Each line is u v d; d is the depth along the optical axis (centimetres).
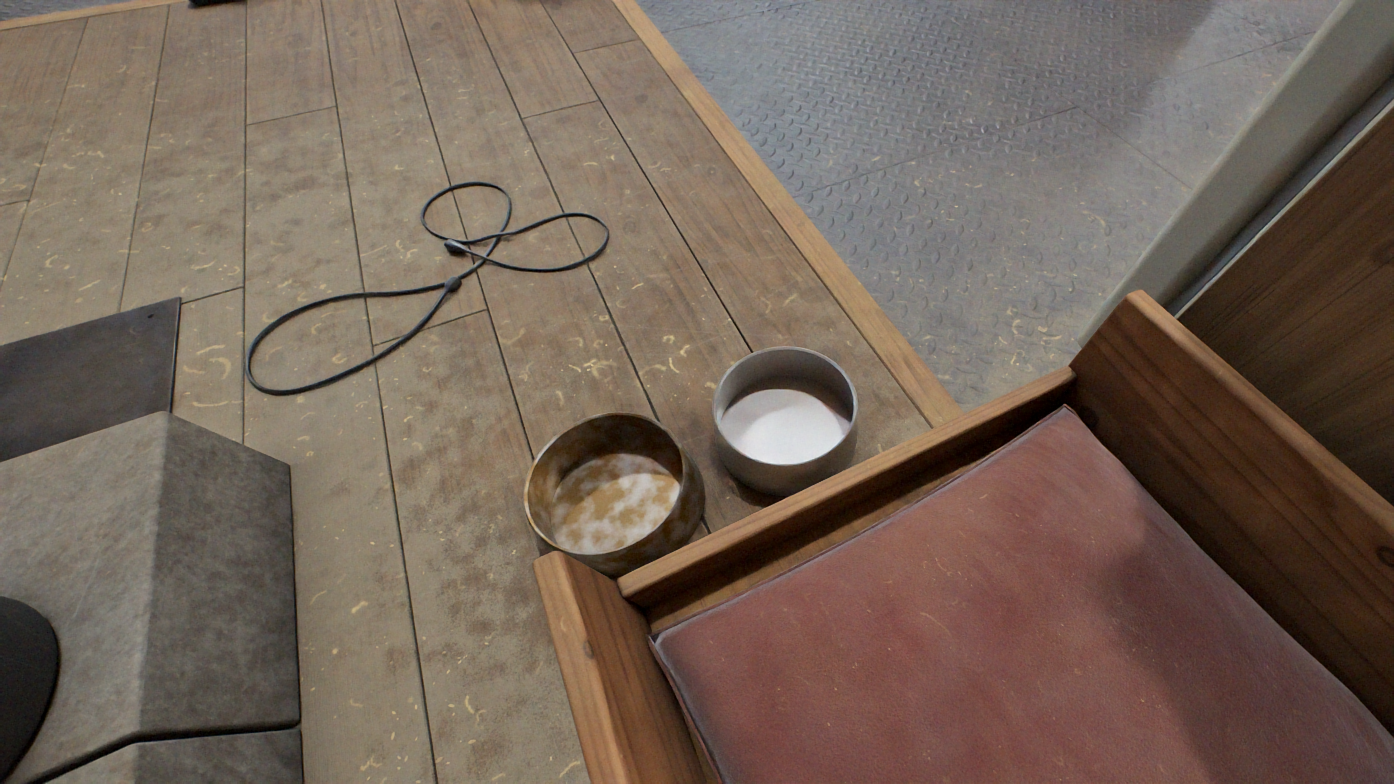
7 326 52.6
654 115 74.1
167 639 30.1
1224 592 31.0
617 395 49.9
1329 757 25.6
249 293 55.5
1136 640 28.4
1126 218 64.7
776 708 27.2
